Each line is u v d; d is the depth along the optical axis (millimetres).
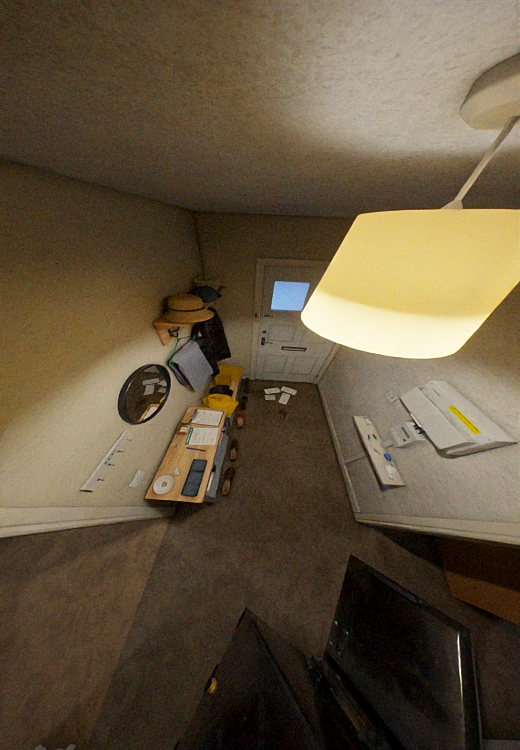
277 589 1181
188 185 526
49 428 515
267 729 637
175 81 156
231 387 2157
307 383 2824
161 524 1418
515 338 679
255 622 911
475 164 295
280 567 1259
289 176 401
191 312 931
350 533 1417
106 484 749
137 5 104
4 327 403
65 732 826
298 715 628
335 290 235
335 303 237
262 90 161
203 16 107
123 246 700
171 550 1306
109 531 1374
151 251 866
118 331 722
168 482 1067
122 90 169
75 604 1105
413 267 173
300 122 205
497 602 989
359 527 1448
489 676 970
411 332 205
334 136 231
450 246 155
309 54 127
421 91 155
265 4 100
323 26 110
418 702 720
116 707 873
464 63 129
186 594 1151
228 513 1489
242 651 844
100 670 944
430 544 1382
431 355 225
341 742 628
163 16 108
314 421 2254
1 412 413
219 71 144
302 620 1089
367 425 1410
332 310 243
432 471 929
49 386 503
